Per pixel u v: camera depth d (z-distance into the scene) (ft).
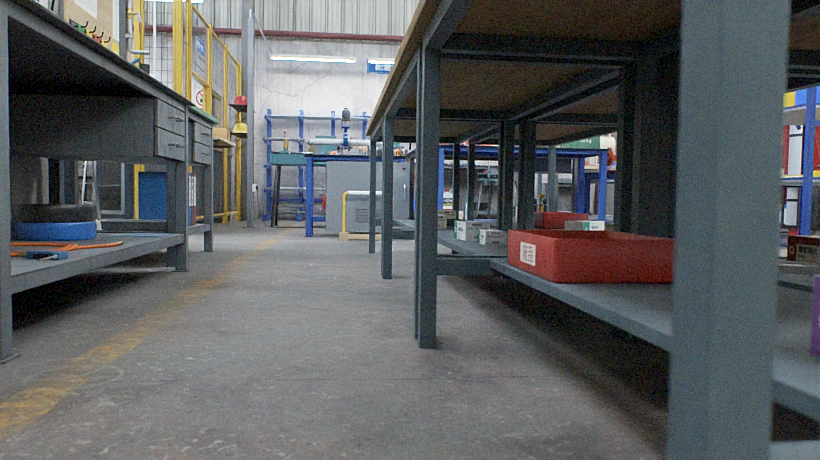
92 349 4.876
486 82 7.099
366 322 6.106
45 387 3.906
